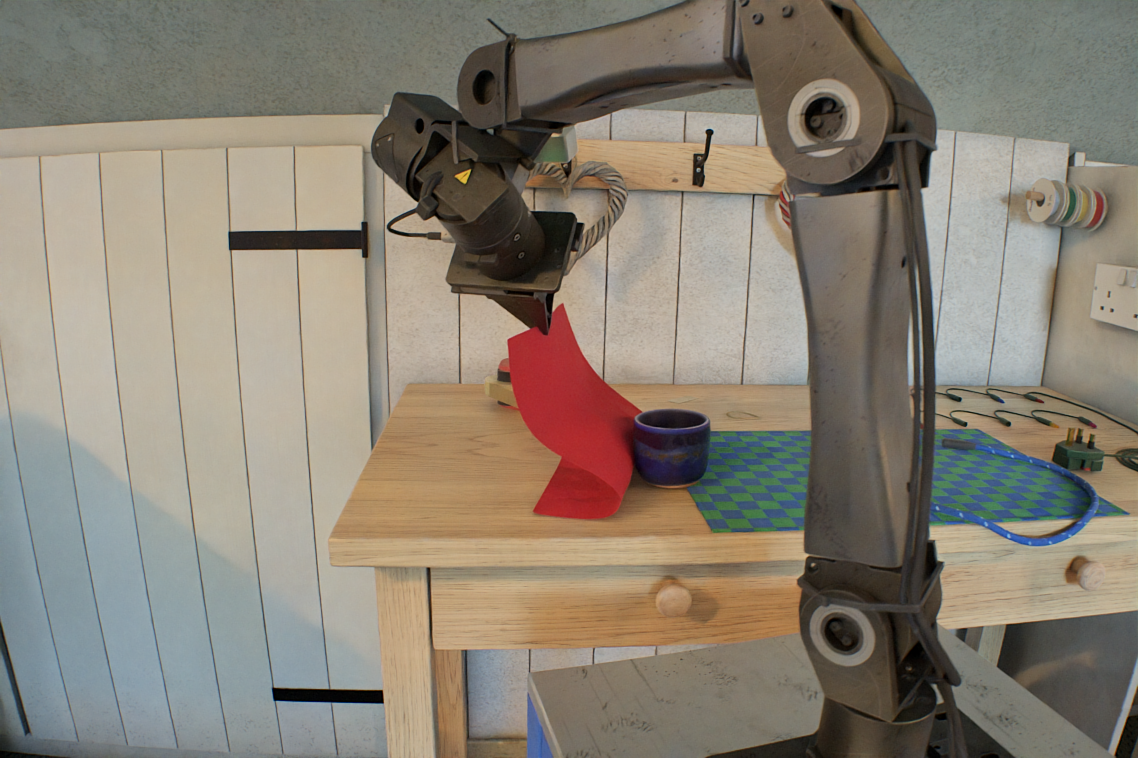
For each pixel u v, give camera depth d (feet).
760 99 1.257
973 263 3.953
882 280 1.230
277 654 4.215
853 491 1.307
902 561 1.289
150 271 3.666
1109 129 3.679
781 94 1.231
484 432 3.127
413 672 2.430
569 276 3.844
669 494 2.521
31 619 4.081
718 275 3.888
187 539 4.016
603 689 1.778
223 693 4.260
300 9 2.977
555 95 1.588
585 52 1.515
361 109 3.611
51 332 3.701
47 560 3.998
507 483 2.591
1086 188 3.559
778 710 1.696
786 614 2.463
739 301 3.926
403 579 2.348
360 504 2.385
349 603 4.161
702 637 2.463
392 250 3.758
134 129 3.558
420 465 2.739
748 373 4.022
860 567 1.328
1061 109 3.554
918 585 1.236
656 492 2.537
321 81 3.405
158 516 3.975
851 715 1.359
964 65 3.301
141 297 3.693
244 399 3.853
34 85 3.249
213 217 3.626
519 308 2.302
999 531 2.245
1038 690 4.051
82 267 3.635
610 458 2.426
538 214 2.176
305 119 3.610
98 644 4.141
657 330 3.937
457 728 4.147
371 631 4.211
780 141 1.248
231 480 3.951
